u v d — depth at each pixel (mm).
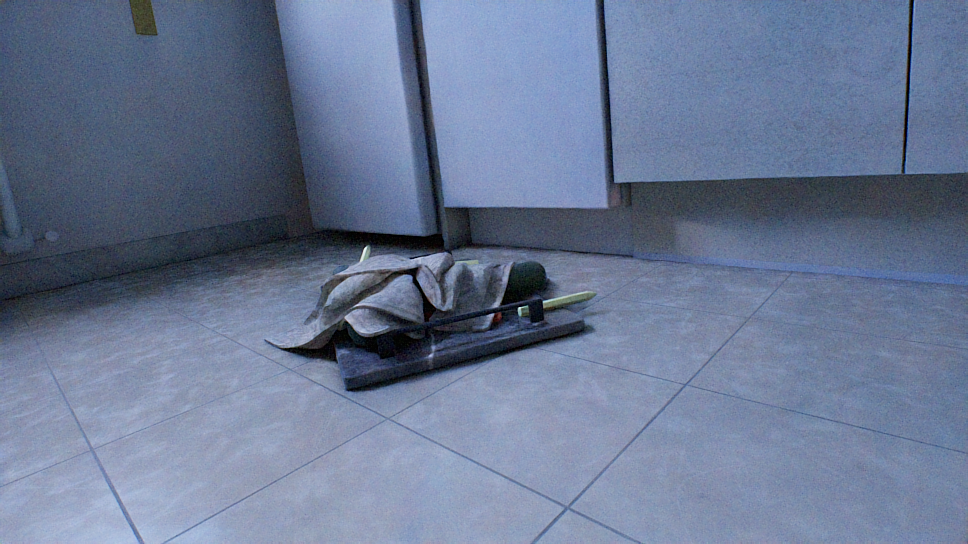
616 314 671
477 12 996
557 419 436
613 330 618
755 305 648
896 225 674
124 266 1381
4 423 538
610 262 942
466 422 447
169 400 554
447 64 1083
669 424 410
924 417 380
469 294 670
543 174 971
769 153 705
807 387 441
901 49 585
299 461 414
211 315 876
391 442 428
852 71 621
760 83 694
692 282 771
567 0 857
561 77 898
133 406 548
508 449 401
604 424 421
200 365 648
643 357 536
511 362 560
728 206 820
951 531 276
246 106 1603
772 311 622
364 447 425
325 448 429
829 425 384
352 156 1336
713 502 320
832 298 642
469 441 417
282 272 1172
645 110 815
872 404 405
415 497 356
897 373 447
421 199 1190
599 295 758
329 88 1342
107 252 1351
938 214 642
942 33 557
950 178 626
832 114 645
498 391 497
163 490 393
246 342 718
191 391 572
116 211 1368
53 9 1243
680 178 800
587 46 851
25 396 606
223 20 1536
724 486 333
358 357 579
